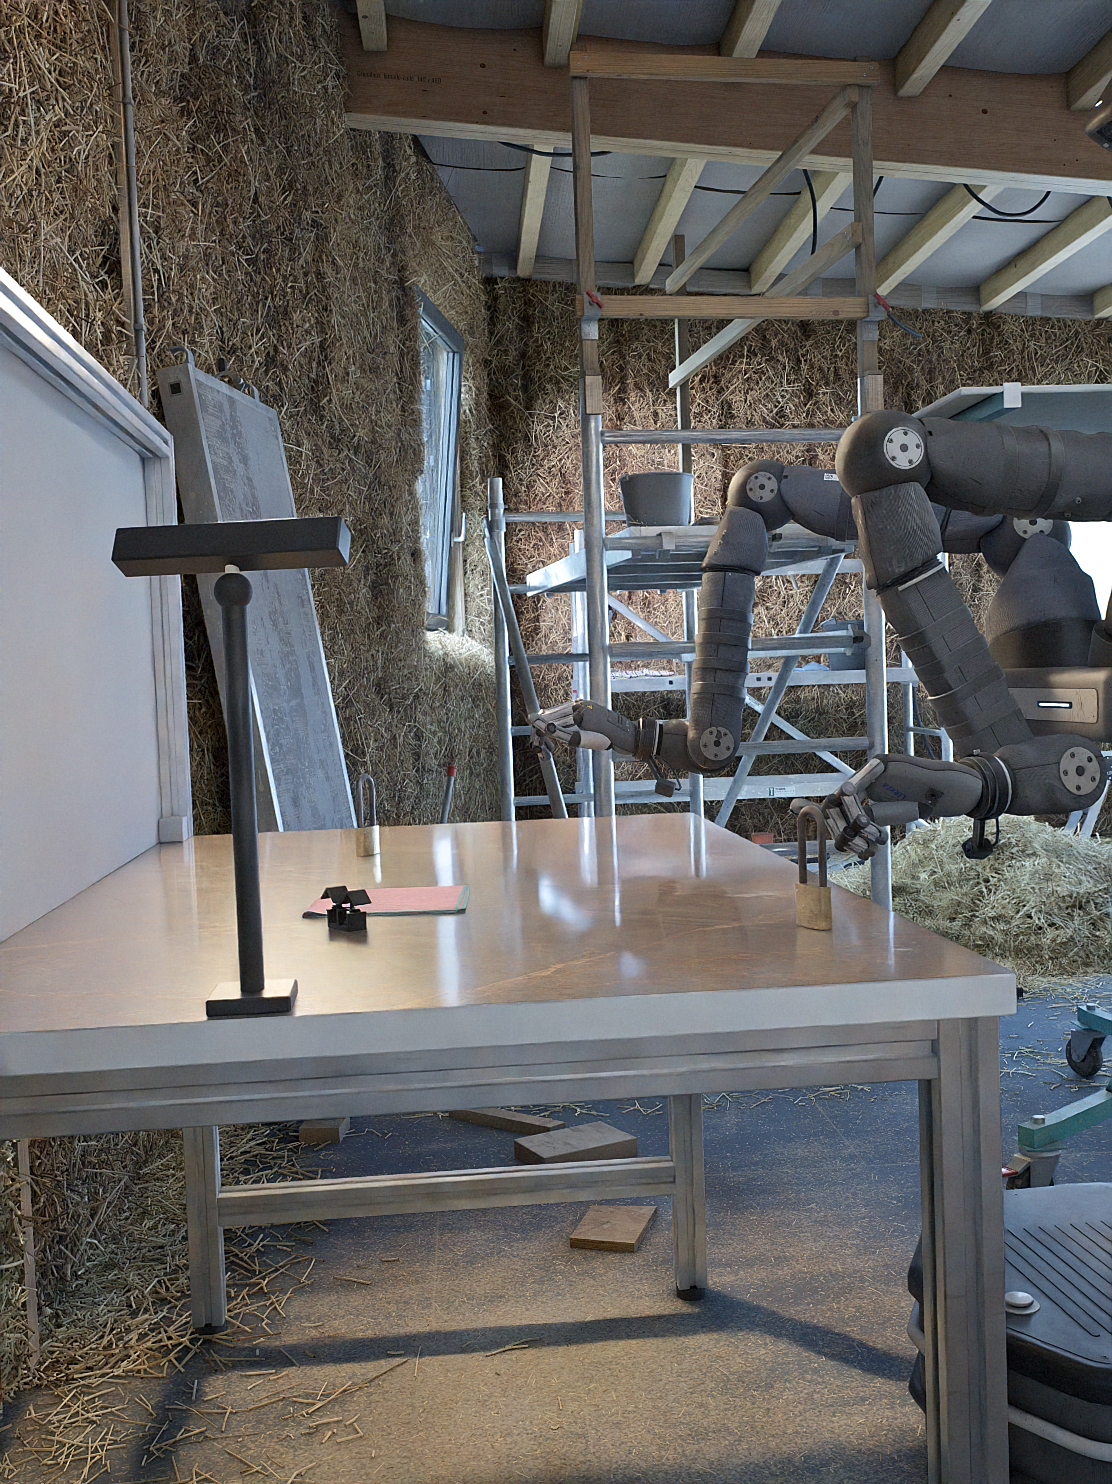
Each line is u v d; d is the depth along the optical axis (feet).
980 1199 3.494
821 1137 9.943
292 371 13.406
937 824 17.186
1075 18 14.538
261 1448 6.183
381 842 6.682
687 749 6.501
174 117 10.572
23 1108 3.303
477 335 23.151
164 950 4.154
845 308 11.361
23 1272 6.598
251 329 12.221
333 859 6.116
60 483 5.368
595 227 21.916
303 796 10.775
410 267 17.823
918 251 21.246
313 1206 7.284
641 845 6.198
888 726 24.413
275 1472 5.991
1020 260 22.323
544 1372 6.756
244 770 3.348
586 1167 7.469
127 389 9.038
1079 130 15.997
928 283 23.887
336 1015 3.292
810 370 24.173
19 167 7.313
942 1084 3.468
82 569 5.664
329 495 13.968
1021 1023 12.814
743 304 11.216
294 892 5.200
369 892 5.031
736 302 11.205
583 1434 6.196
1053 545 5.981
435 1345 7.070
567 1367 6.796
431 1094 3.354
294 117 13.300
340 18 15.460
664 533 11.285
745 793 21.945
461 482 22.405
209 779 10.713
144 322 9.591
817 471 6.319
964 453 4.626
